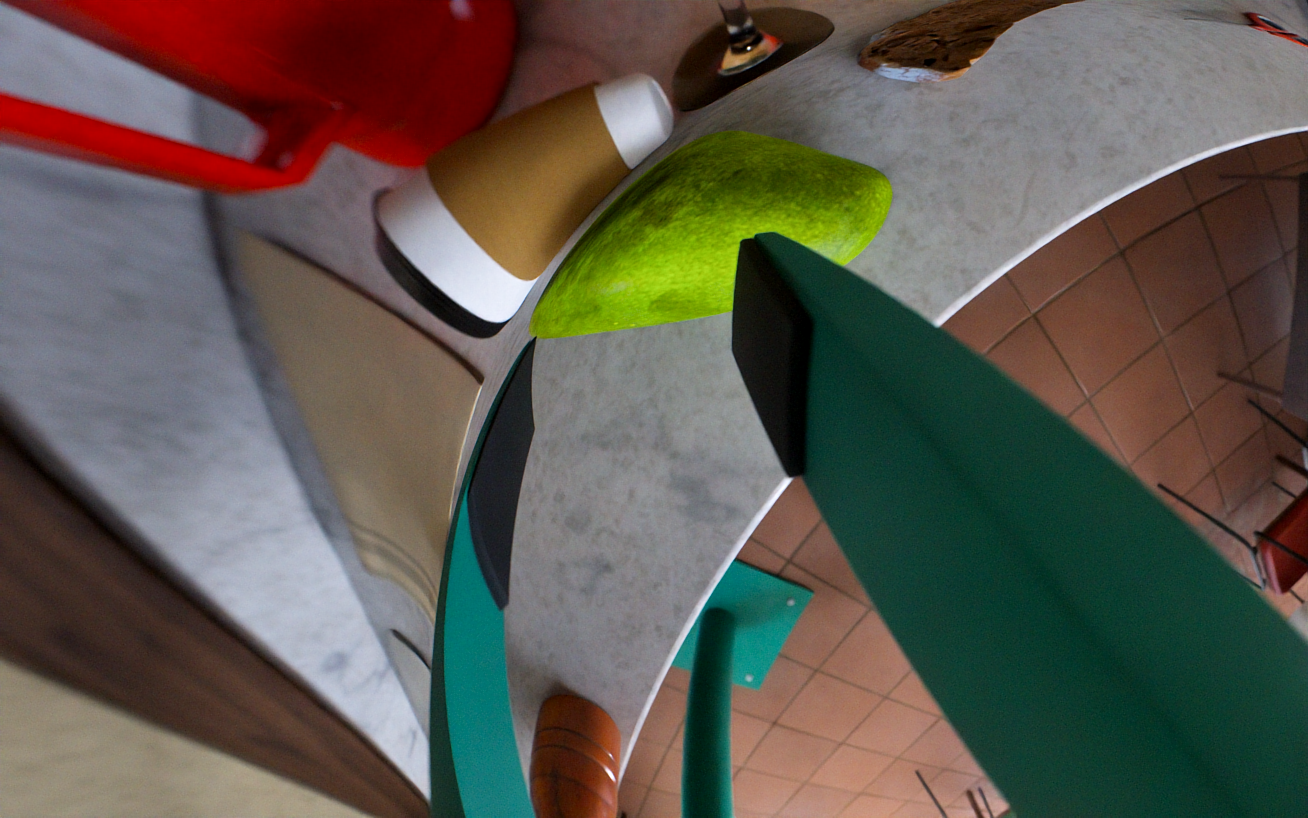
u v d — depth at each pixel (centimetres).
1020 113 8.8
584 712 13.4
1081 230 80.8
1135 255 90.5
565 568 10.5
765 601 104.0
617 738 15.6
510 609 8.6
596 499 10.3
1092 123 9.9
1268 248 101.5
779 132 5.2
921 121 7.8
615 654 14.1
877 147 8.0
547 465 7.7
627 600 13.4
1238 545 202.5
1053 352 101.3
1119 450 133.1
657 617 14.7
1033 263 82.6
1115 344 107.1
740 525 14.9
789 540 98.9
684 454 11.8
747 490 14.2
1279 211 92.3
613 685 14.8
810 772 157.7
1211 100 9.5
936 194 10.4
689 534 13.7
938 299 13.3
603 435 9.2
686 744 68.0
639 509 11.8
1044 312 92.7
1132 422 127.9
